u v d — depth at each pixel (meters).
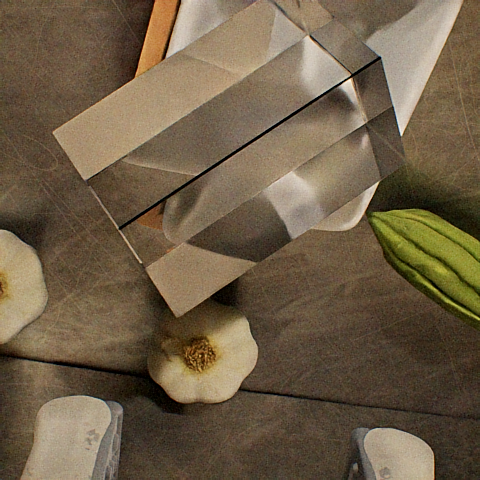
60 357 0.471
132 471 0.439
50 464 0.139
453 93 0.388
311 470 0.473
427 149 0.406
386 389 0.512
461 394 0.522
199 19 0.304
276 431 0.485
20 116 0.375
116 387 0.473
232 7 0.329
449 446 0.515
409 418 0.521
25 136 0.382
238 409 0.488
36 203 0.405
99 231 0.419
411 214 0.410
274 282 0.450
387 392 0.514
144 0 0.347
